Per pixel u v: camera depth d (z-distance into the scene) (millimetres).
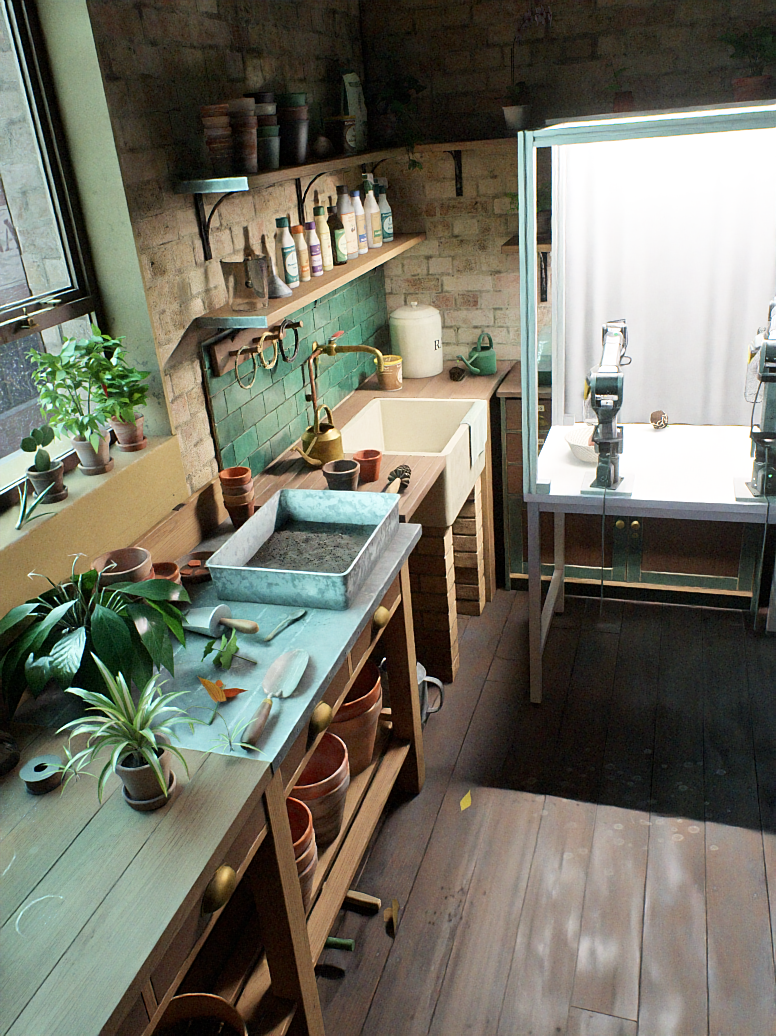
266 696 1705
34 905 1283
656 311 2957
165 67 2139
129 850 1366
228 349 2441
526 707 3003
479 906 2271
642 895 2261
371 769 2472
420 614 3078
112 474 2024
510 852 2426
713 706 2926
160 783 1354
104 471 2034
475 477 3193
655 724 2883
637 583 3528
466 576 3499
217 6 2351
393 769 2465
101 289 2132
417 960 2142
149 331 2141
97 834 1404
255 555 2257
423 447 3404
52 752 1603
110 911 1261
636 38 3096
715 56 3046
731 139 2679
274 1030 1785
